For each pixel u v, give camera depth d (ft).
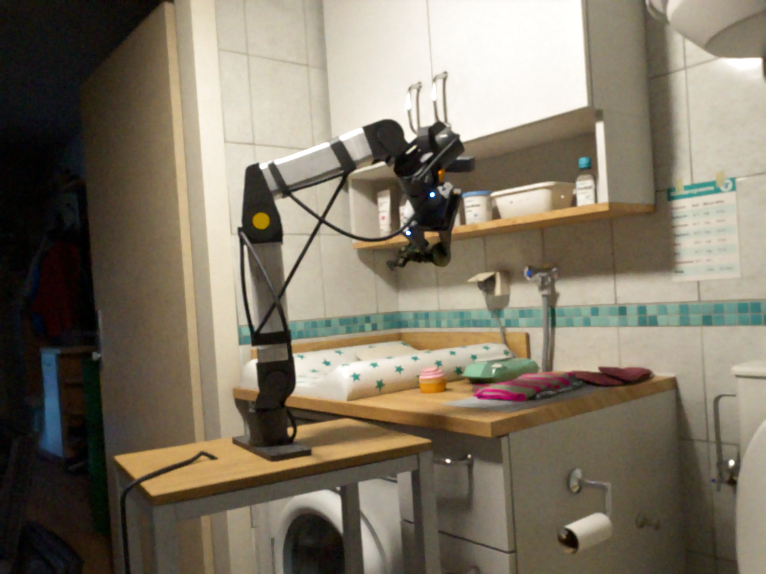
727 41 3.719
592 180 5.077
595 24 4.735
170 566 3.085
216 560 6.386
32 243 21.527
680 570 5.083
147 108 7.026
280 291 3.721
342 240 7.035
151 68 6.873
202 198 6.158
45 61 13.159
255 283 3.760
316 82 6.895
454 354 5.704
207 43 6.187
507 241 6.270
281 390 3.723
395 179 7.117
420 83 5.851
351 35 6.542
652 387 4.922
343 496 4.563
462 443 4.155
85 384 11.756
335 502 5.289
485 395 4.593
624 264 5.392
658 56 5.081
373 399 4.955
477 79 5.382
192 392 6.562
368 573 4.947
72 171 18.698
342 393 4.983
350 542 4.534
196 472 3.406
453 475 4.230
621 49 4.928
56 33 11.886
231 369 6.234
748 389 4.302
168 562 3.081
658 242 5.168
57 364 16.675
